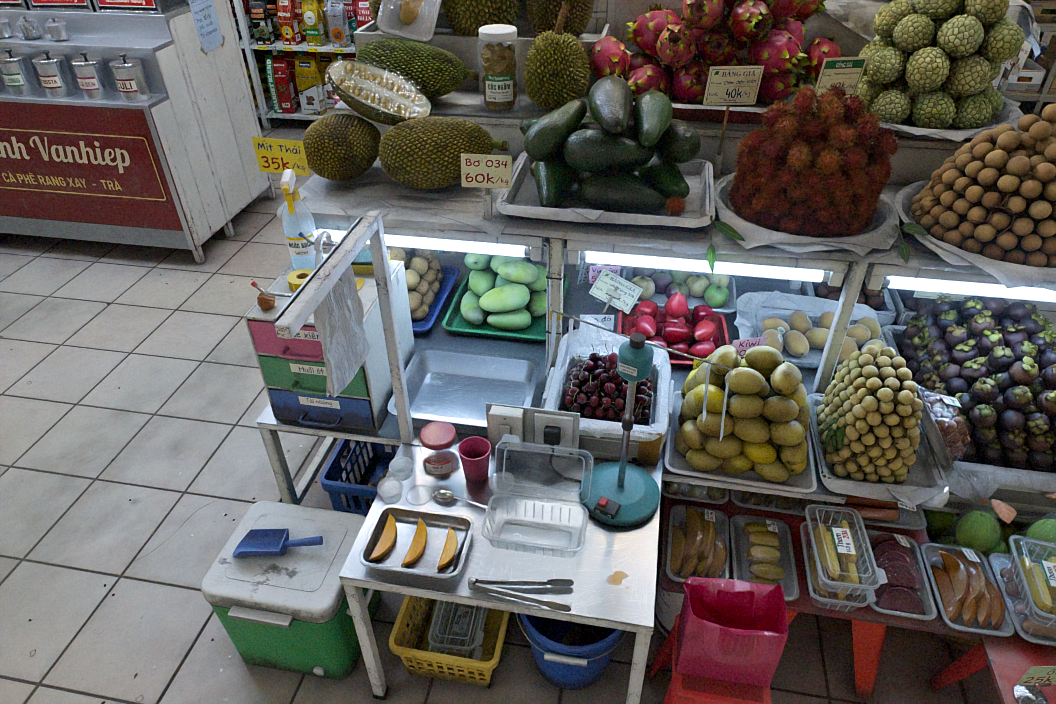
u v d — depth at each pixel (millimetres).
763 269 1576
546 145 1597
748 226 1531
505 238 1641
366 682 1641
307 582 1508
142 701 1611
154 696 1620
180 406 2427
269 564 1546
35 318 2870
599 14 2055
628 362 1226
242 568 1538
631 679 1361
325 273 1107
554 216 1585
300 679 1649
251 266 3190
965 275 1487
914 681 1629
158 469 2191
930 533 1701
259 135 3559
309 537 1564
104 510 2062
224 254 3282
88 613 1792
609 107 1534
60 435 2317
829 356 1669
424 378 1827
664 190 1660
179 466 2200
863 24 1921
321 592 1490
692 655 1313
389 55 1841
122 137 2875
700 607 1370
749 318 1983
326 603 1469
